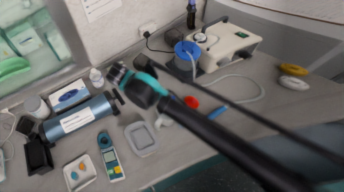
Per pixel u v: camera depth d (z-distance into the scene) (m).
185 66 0.923
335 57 0.951
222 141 0.389
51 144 0.891
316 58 0.832
